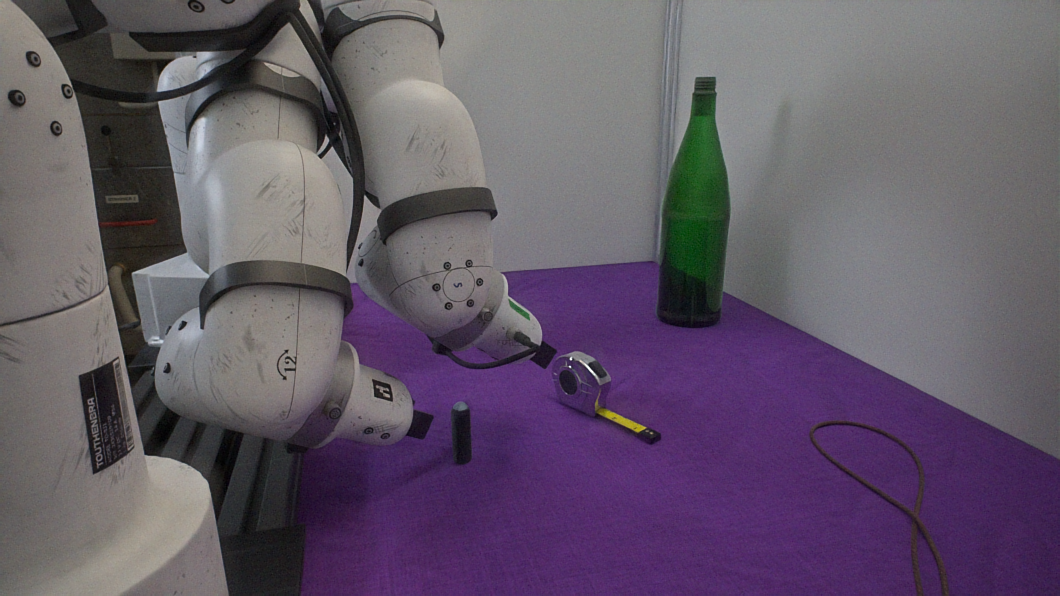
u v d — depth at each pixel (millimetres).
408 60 447
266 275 345
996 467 526
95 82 2162
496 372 715
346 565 420
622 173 1135
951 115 605
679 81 1086
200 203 374
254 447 484
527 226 1118
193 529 264
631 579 406
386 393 453
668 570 413
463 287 445
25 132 202
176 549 252
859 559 422
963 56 589
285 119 414
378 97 431
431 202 418
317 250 372
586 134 1098
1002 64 555
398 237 427
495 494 494
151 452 504
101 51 2141
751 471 522
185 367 369
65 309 224
